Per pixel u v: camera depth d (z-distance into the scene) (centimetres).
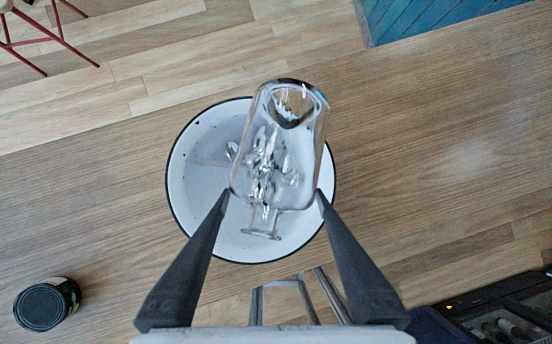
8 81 132.3
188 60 138.5
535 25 40.4
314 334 7.7
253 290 69.9
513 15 40.1
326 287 73.0
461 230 151.5
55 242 35.9
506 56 40.1
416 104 39.2
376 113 38.8
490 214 152.7
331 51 143.9
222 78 139.9
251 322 54.3
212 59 139.4
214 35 139.2
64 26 133.7
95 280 36.4
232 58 140.2
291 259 38.3
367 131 38.8
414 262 149.9
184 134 30.2
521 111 40.5
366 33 141.1
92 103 135.4
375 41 131.6
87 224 36.2
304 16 142.5
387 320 8.8
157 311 8.8
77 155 35.9
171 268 10.7
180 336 7.6
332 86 38.3
